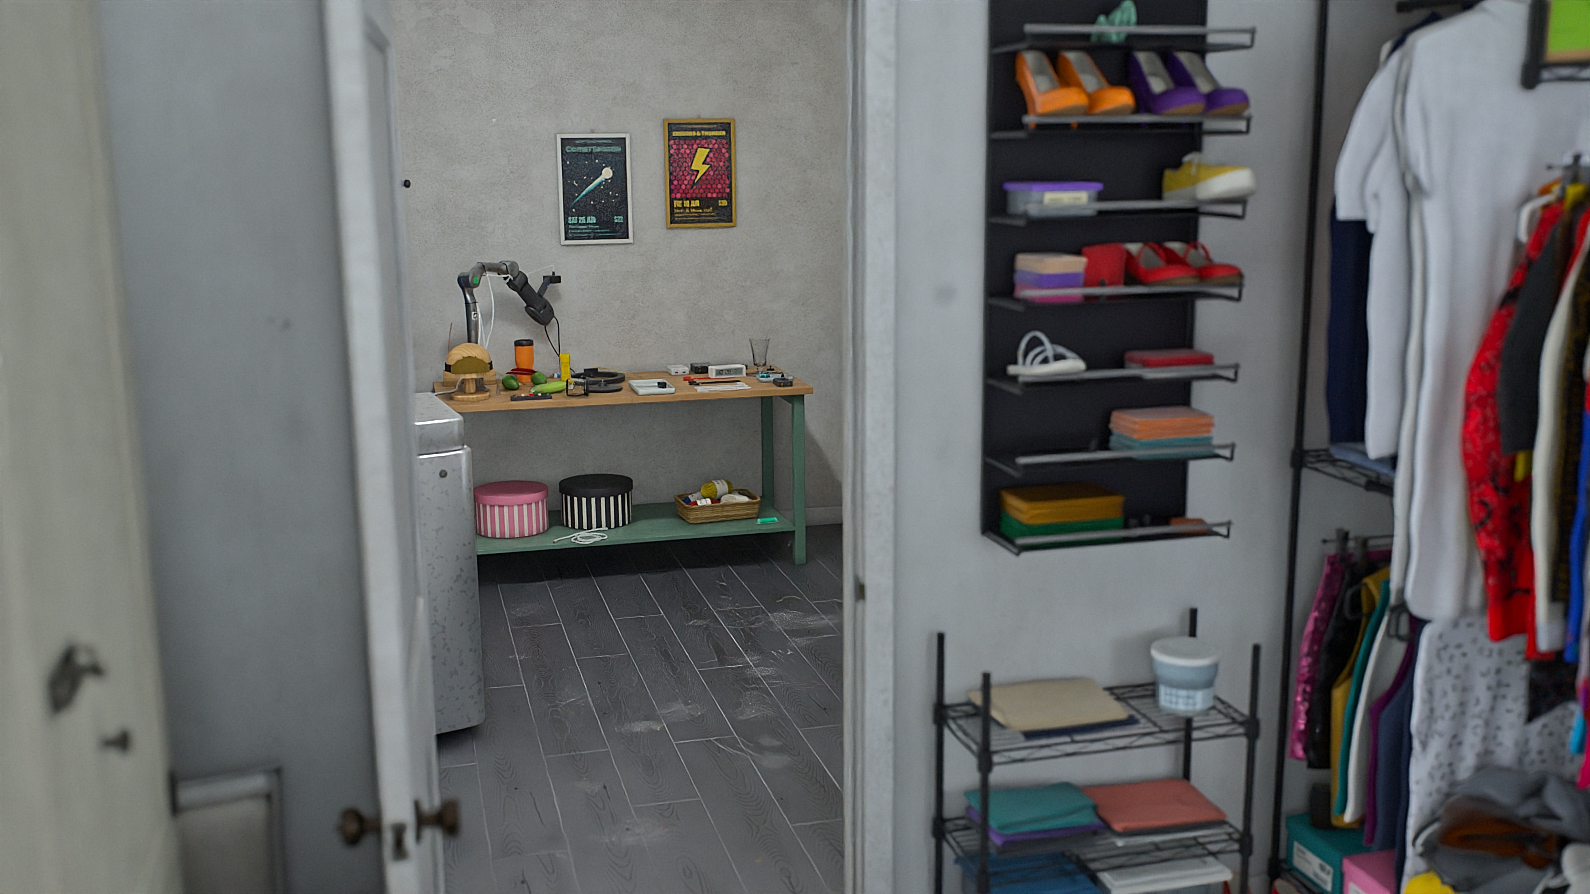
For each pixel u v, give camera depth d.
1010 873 3.161
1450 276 2.622
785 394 6.231
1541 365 2.519
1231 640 3.387
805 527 7.042
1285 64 3.154
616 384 6.374
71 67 1.770
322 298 2.746
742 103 6.628
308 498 2.806
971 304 3.074
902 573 3.148
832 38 6.676
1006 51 2.983
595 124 6.482
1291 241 3.236
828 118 6.740
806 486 7.043
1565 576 2.488
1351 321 2.689
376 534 1.942
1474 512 2.592
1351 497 3.398
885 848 3.242
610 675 5.119
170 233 2.659
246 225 2.689
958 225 3.035
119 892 1.712
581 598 5.982
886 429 3.060
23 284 1.442
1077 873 3.047
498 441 6.632
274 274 2.717
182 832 2.586
